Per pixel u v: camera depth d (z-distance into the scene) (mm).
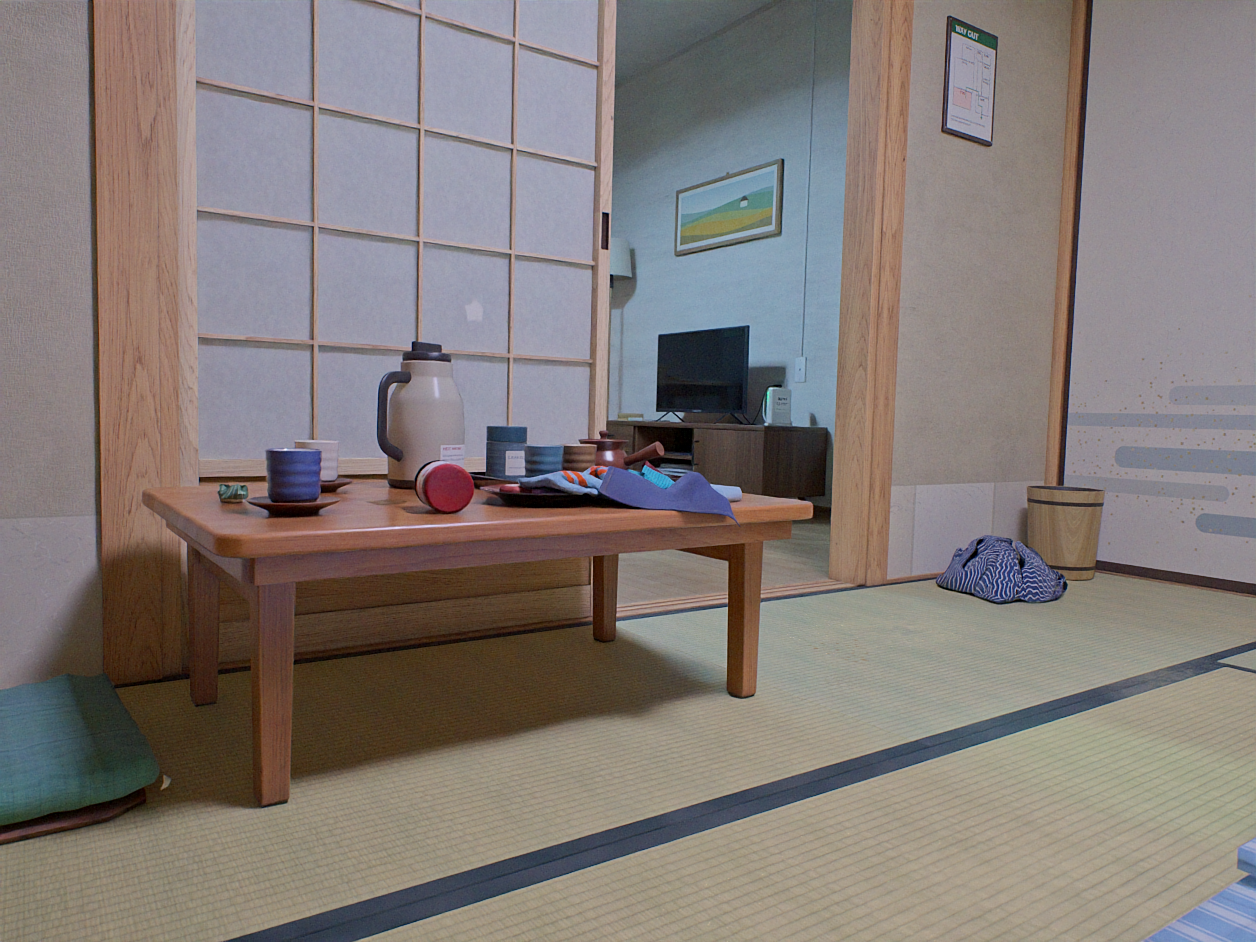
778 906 839
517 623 1891
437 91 1734
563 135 1898
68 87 1358
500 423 1862
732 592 1459
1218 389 2533
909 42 2410
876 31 2375
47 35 1339
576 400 1963
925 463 2598
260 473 1576
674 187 5019
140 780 982
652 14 4505
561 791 1082
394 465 1468
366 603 1712
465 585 1827
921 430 2577
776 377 4362
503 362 1856
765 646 1794
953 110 2537
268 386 1597
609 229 1948
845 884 882
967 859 940
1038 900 862
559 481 1236
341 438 1677
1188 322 2596
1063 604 2295
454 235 1775
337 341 1660
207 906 814
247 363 1574
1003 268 2745
